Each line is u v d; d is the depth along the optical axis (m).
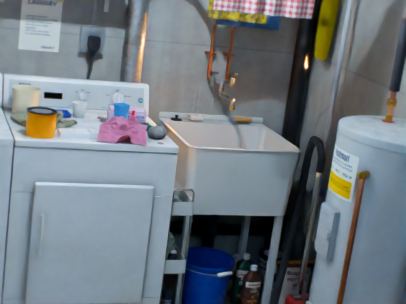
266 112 4.678
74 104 3.954
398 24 3.846
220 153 4.026
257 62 4.583
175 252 3.914
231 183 4.096
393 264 3.140
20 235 3.602
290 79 4.630
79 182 3.615
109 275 3.738
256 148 4.600
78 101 4.005
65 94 4.061
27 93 3.817
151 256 3.806
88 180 3.624
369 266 3.156
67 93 4.065
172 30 4.399
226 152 4.033
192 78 4.500
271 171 4.136
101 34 4.252
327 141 4.301
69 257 3.661
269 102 4.667
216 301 4.288
